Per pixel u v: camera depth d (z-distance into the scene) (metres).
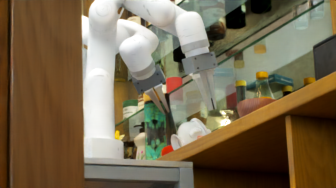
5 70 0.704
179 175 2.565
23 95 0.702
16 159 0.687
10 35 0.712
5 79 0.702
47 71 0.715
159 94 3.044
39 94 0.708
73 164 0.705
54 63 0.720
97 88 2.680
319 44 2.328
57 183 0.696
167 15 2.758
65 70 0.722
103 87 2.683
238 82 3.260
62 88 0.717
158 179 2.544
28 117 0.699
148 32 2.973
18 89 0.702
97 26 2.771
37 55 0.715
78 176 0.704
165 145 3.080
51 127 0.705
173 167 2.570
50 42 0.723
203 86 2.765
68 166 0.703
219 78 3.347
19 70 0.706
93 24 2.775
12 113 0.695
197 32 2.752
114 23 2.784
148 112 3.097
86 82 2.699
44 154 0.697
